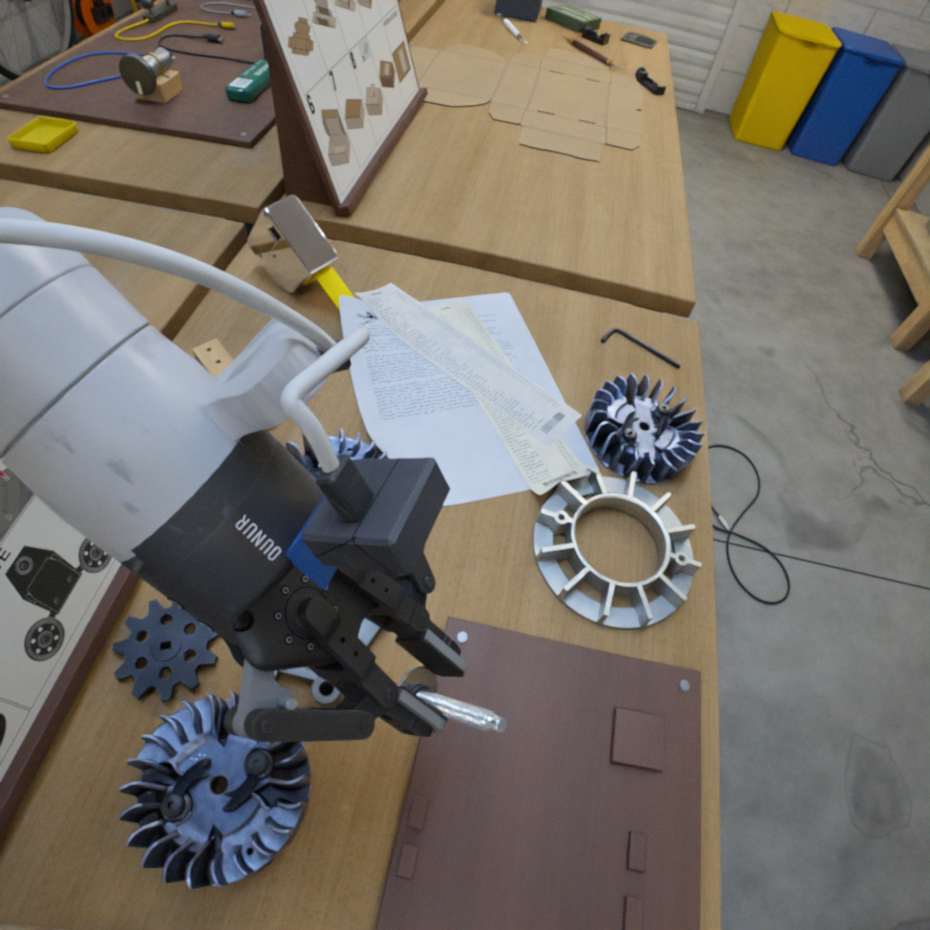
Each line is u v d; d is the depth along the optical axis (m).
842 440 1.739
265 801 0.360
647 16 2.807
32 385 0.156
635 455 0.532
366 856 0.357
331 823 0.366
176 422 0.179
